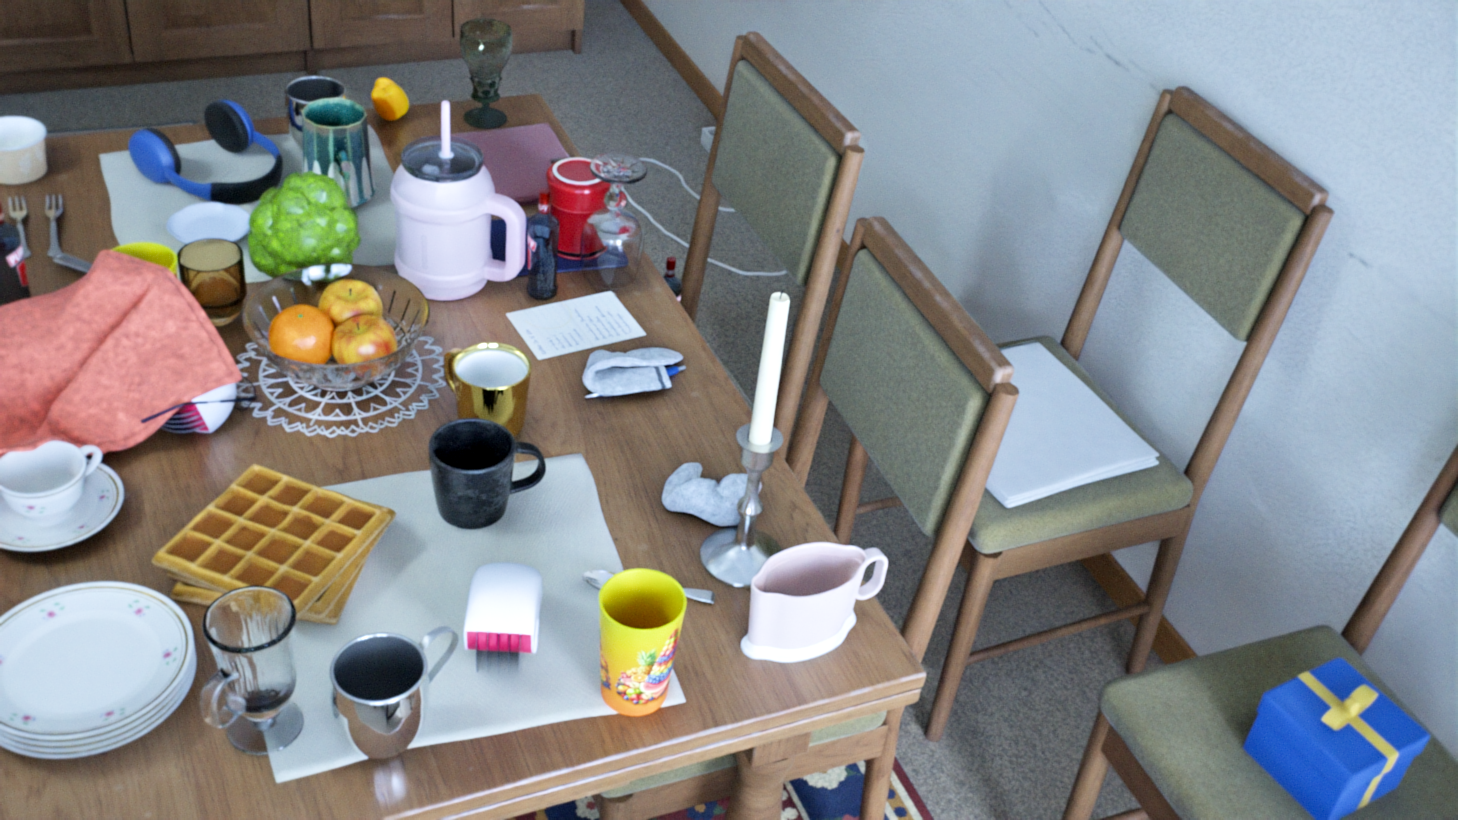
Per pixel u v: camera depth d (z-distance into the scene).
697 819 2.293
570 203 2.030
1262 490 2.380
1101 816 2.387
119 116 3.775
